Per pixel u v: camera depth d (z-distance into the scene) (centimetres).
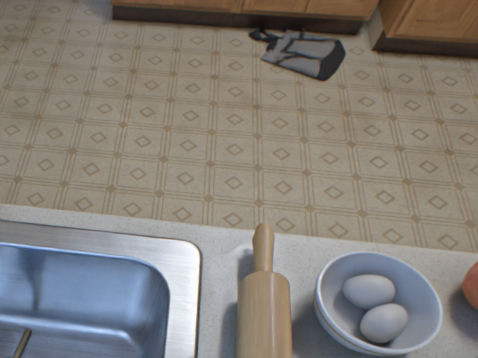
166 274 52.8
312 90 208.9
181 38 230.7
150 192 181.7
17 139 198.2
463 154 187.3
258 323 43.6
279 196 179.0
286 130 196.7
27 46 230.7
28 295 66.2
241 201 178.2
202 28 234.4
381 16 216.4
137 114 204.0
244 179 183.7
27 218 57.8
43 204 180.0
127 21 239.0
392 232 169.3
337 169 185.1
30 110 207.1
